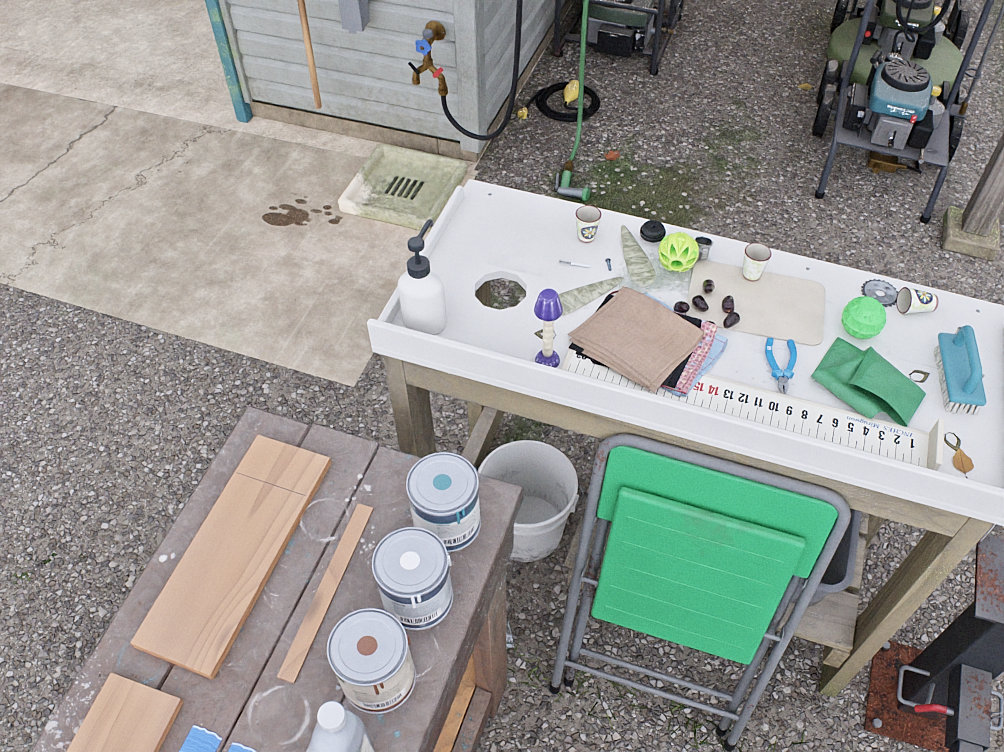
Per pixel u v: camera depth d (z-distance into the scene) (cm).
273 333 274.5
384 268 291.7
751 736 197.3
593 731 198.7
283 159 328.5
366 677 112.5
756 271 158.7
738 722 187.6
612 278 162.5
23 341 273.6
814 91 354.1
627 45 353.1
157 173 324.8
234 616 128.9
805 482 142.3
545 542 216.9
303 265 293.1
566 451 246.5
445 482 130.9
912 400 142.8
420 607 123.4
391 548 124.2
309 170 324.1
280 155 330.0
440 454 134.4
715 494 149.2
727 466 144.5
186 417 254.7
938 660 182.3
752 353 151.6
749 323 155.2
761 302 158.3
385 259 294.4
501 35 310.2
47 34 390.3
